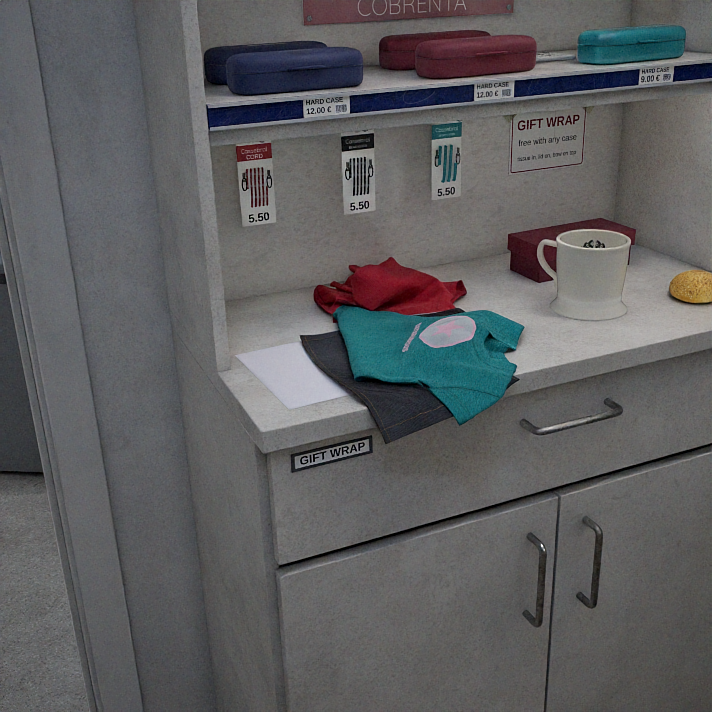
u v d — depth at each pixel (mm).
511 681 1304
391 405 1026
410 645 1197
